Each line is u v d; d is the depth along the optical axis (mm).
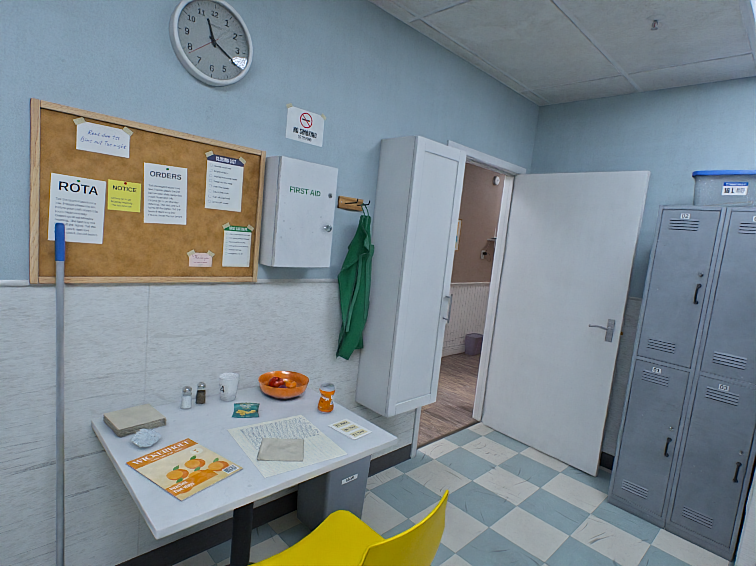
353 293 2215
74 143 1366
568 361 3023
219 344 1829
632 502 2515
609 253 2822
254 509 2084
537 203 3188
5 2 1219
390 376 2253
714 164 2602
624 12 1954
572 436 3004
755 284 2119
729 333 2192
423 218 2237
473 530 2242
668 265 2377
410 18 2208
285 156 1907
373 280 2336
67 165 1363
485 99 2874
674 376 2362
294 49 1857
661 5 1871
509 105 3085
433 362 2498
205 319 1769
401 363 2297
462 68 2658
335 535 1452
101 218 1448
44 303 1388
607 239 2831
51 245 1366
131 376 1605
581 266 2955
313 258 1940
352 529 1477
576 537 2271
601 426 2862
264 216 1852
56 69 1318
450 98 2623
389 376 2259
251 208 1819
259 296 1926
